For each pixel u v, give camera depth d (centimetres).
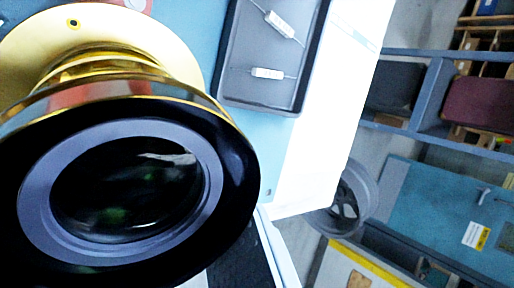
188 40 26.2
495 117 155.3
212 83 29.3
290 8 33.5
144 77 7.5
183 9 24.9
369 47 51.4
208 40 27.7
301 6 34.7
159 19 23.8
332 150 53.5
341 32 43.6
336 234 200.1
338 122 51.8
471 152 136.7
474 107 162.0
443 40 368.8
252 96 33.7
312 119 45.4
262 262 9.6
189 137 8.6
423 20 298.7
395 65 173.4
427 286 229.9
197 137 8.8
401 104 169.7
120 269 10.2
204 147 9.1
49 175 7.2
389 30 250.0
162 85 7.3
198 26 26.4
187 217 10.9
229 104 29.3
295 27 35.1
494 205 273.8
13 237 7.6
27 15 18.0
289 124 41.1
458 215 292.1
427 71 152.1
